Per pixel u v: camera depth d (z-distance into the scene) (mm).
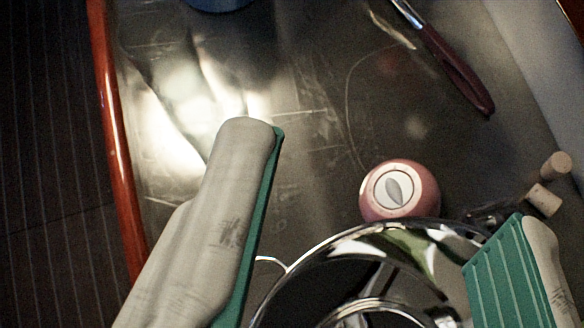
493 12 588
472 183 523
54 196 1434
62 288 1344
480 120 547
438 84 561
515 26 551
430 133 540
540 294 97
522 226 112
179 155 526
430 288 405
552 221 510
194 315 64
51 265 1365
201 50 570
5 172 1456
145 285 72
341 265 344
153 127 536
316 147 532
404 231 314
